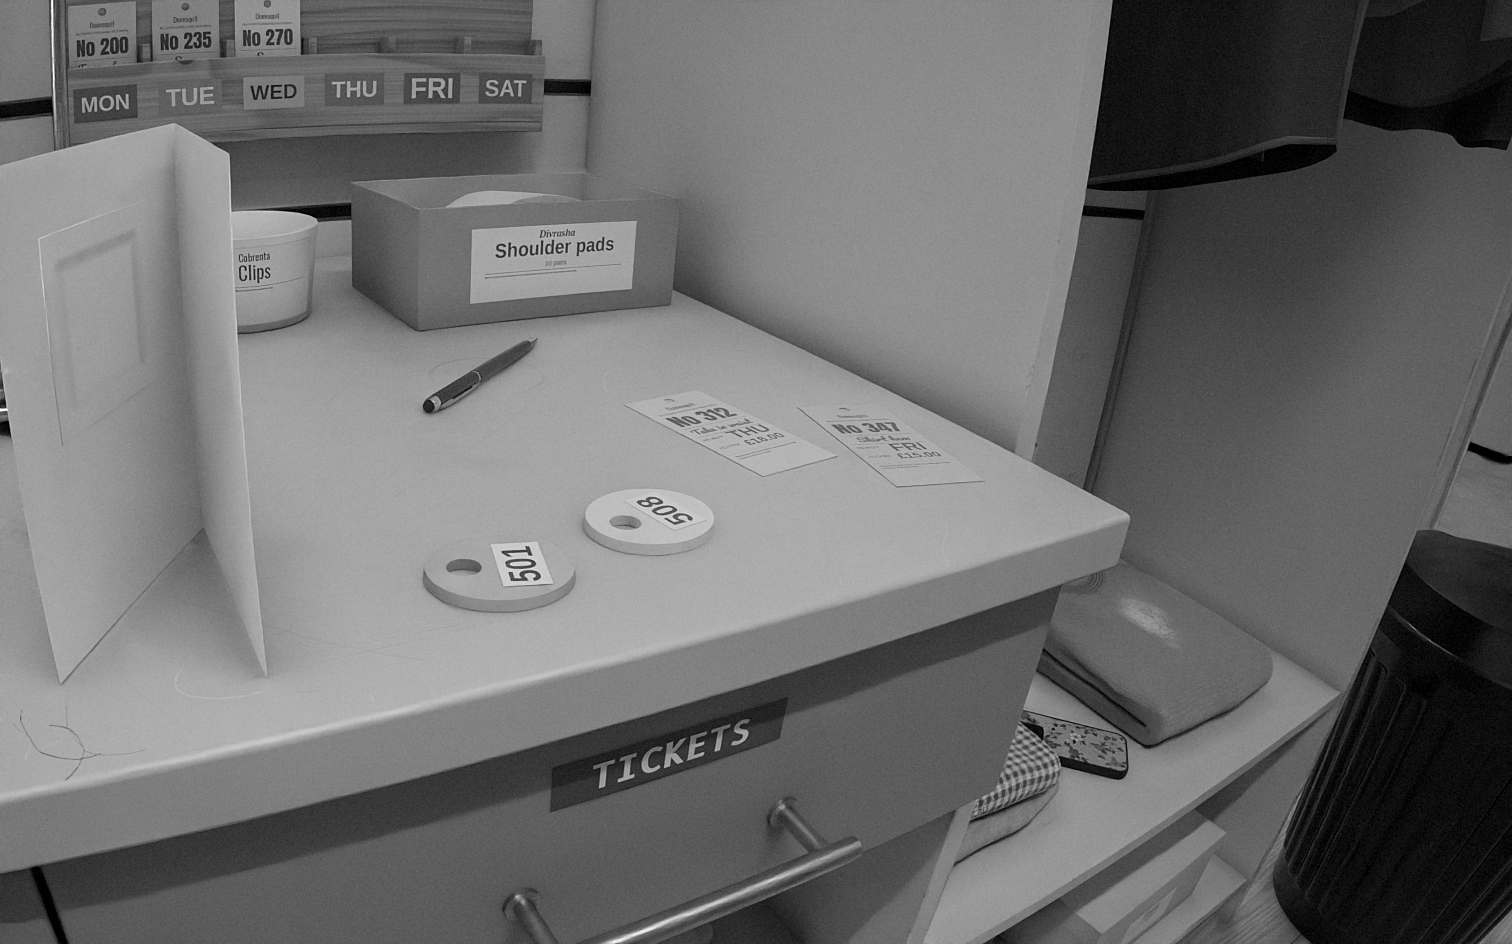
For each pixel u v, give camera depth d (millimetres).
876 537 402
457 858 340
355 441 461
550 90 852
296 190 776
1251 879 1269
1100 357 1358
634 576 364
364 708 287
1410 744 1080
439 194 719
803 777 413
